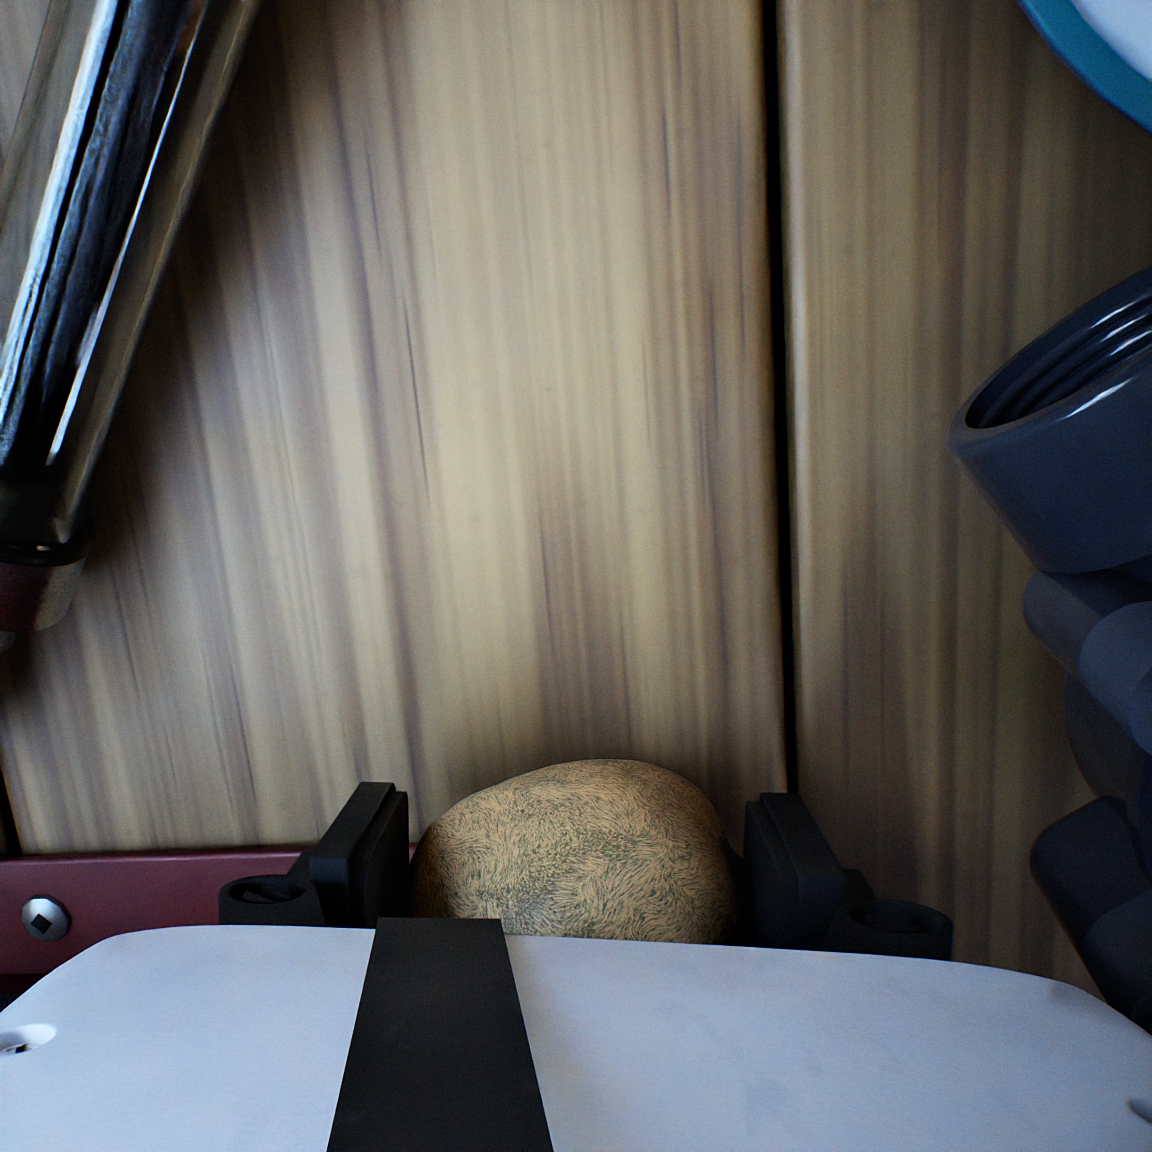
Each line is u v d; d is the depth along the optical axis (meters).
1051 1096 0.085
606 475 0.191
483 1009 0.093
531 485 0.194
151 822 0.230
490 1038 0.086
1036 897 0.199
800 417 0.182
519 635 0.202
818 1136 0.077
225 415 0.200
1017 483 0.147
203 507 0.206
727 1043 0.090
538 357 0.187
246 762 0.221
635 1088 0.083
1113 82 0.147
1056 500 0.145
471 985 0.099
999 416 0.165
